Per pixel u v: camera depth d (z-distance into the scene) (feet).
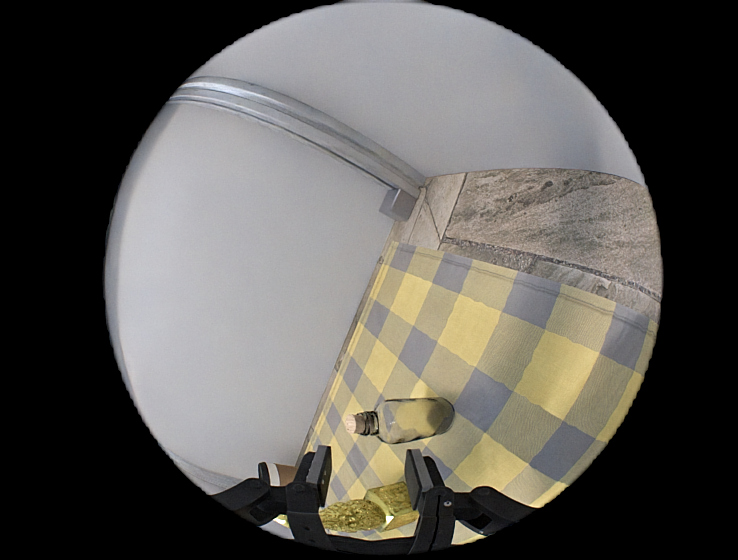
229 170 0.793
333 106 0.742
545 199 0.574
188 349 0.851
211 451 0.961
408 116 0.676
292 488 0.198
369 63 0.450
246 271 0.947
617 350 0.295
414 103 0.591
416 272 0.975
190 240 0.777
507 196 0.701
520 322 0.553
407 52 0.369
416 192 1.126
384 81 0.522
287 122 0.750
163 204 0.654
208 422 0.946
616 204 0.356
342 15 0.231
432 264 0.911
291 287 1.072
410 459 0.313
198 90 0.457
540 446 0.360
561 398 0.381
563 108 0.301
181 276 0.784
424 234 1.013
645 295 0.246
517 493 0.313
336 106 0.737
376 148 0.966
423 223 1.043
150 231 0.642
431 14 0.189
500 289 0.637
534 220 0.597
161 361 0.758
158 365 0.745
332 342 1.253
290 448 1.284
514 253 0.632
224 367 0.971
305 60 0.461
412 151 0.921
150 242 0.654
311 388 1.256
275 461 1.246
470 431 0.543
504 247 0.667
